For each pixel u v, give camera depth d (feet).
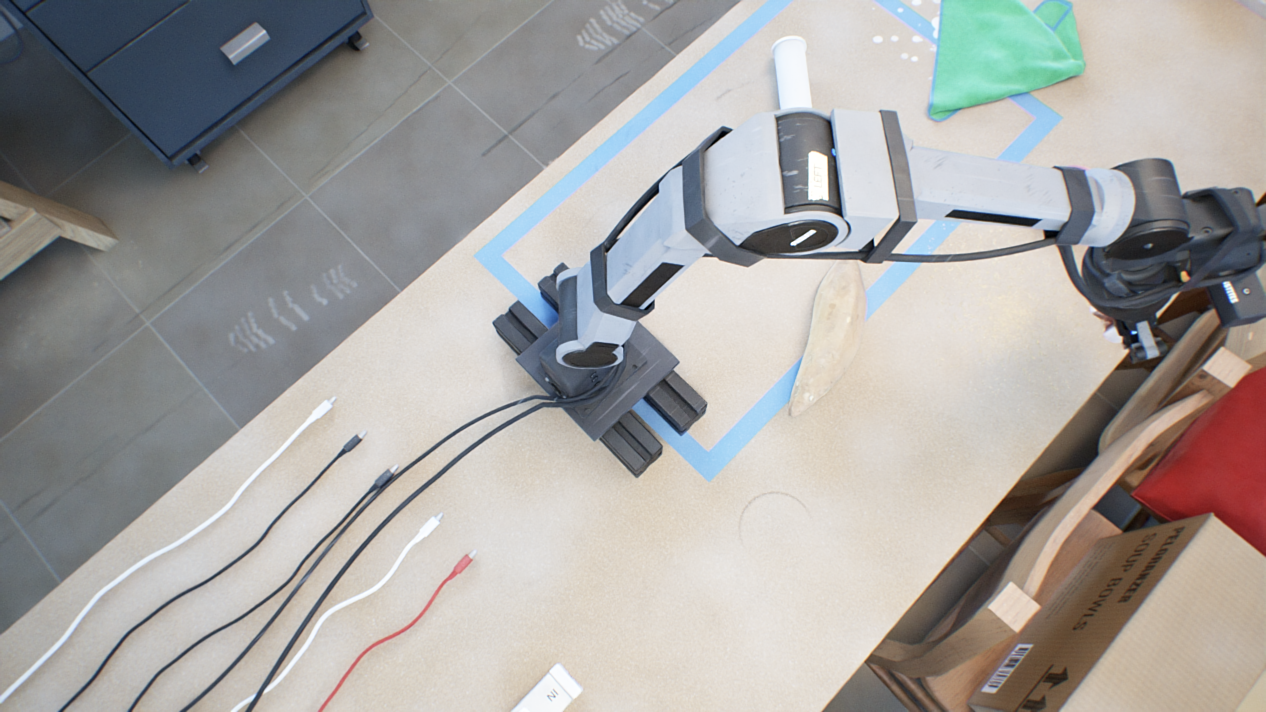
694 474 2.997
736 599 2.854
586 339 2.431
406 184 6.632
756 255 1.882
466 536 2.940
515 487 2.993
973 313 3.179
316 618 2.858
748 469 2.999
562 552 2.916
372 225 6.518
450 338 3.184
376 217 6.541
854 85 3.524
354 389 3.125
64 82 7.012
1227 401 4.107
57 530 5.787
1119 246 2.018
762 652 2.797
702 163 1.865
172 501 2.999
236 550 2.938
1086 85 3.503
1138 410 4.400
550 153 6.701
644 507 2.962
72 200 6.640
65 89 6.989
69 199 6.643
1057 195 1.916
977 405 3.061
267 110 6.884
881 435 3.031
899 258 1.906
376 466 3.027
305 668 2.806
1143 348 2.496
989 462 2.992
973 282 3.221
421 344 3.178
